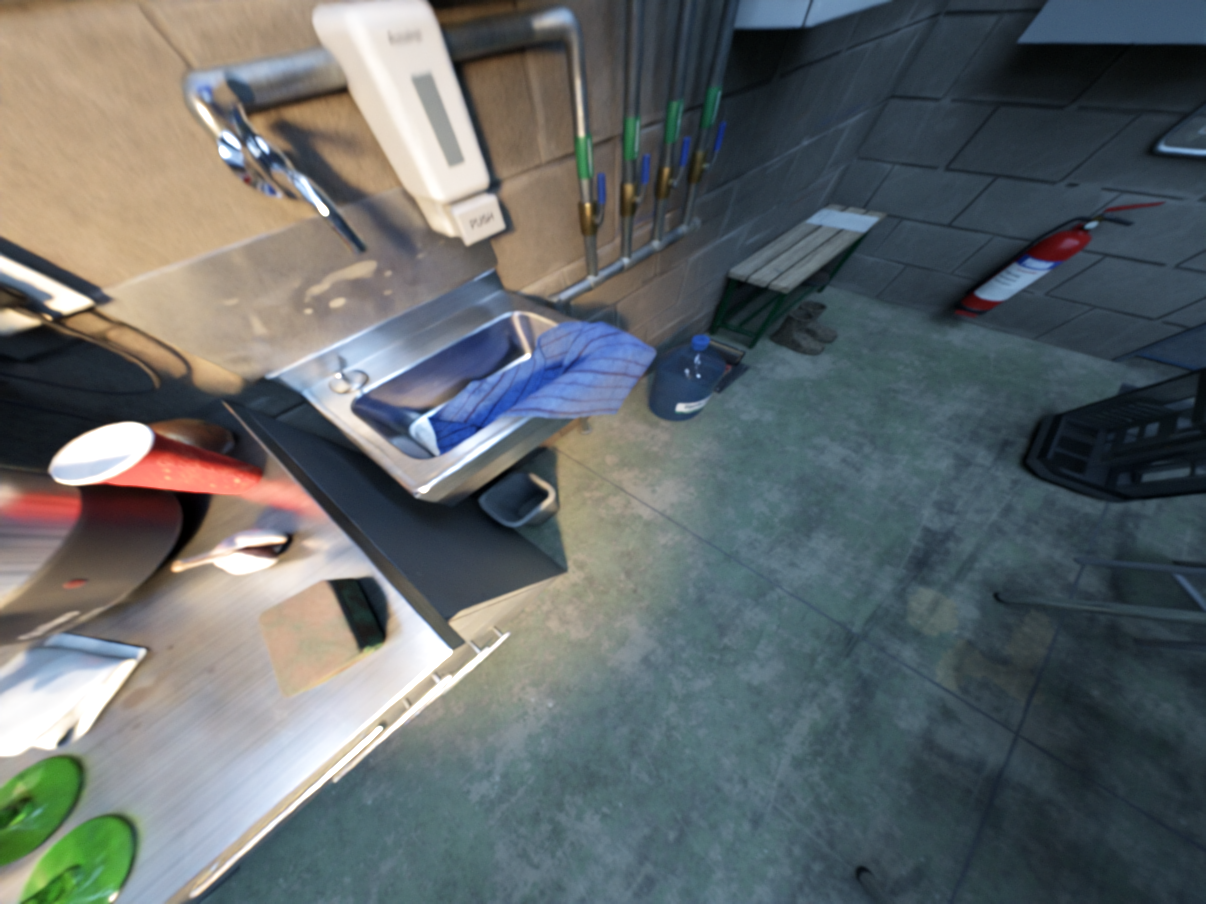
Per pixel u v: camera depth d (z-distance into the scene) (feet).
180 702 0.829
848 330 5.401
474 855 2.506
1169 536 3.389
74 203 0.897
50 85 0.772
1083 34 2.742
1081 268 4.143
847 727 2.758
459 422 1.870
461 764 2.796
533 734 2.871
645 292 3.298
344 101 1.088
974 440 4.144
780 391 4.793
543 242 2.034
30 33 0.721
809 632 3.145
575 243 2.218
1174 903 2.176
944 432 4.236
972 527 3.570
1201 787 2.444
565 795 2.650
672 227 2.815
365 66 0.930
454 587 1.224
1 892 0.669
